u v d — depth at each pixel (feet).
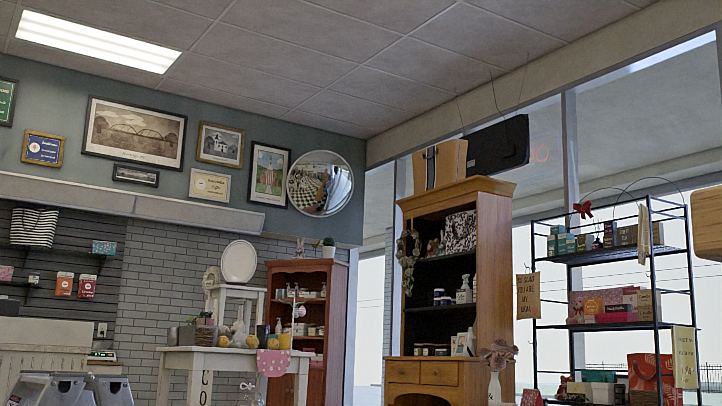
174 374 20.234
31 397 7.121
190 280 20.964
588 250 13.587
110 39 17.448
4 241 18.433
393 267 21.679
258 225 21.324
